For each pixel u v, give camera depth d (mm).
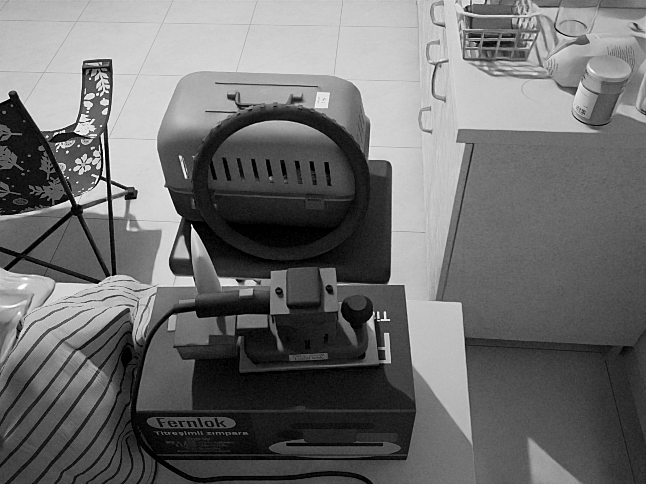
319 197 1436
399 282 2175
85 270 2250
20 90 2987
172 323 807
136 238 2344
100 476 854
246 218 1559
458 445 928
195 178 1388
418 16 3086
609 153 1329
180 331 799
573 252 1578
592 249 1564
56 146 2229
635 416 1829
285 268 1524
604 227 1501
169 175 1459
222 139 1332
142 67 3085
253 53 3137
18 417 800
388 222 1609
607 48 1329
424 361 1021
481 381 1918
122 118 2823
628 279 1642
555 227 1515
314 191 1446
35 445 802
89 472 834
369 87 2922
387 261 1524
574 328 1832
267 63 3076
